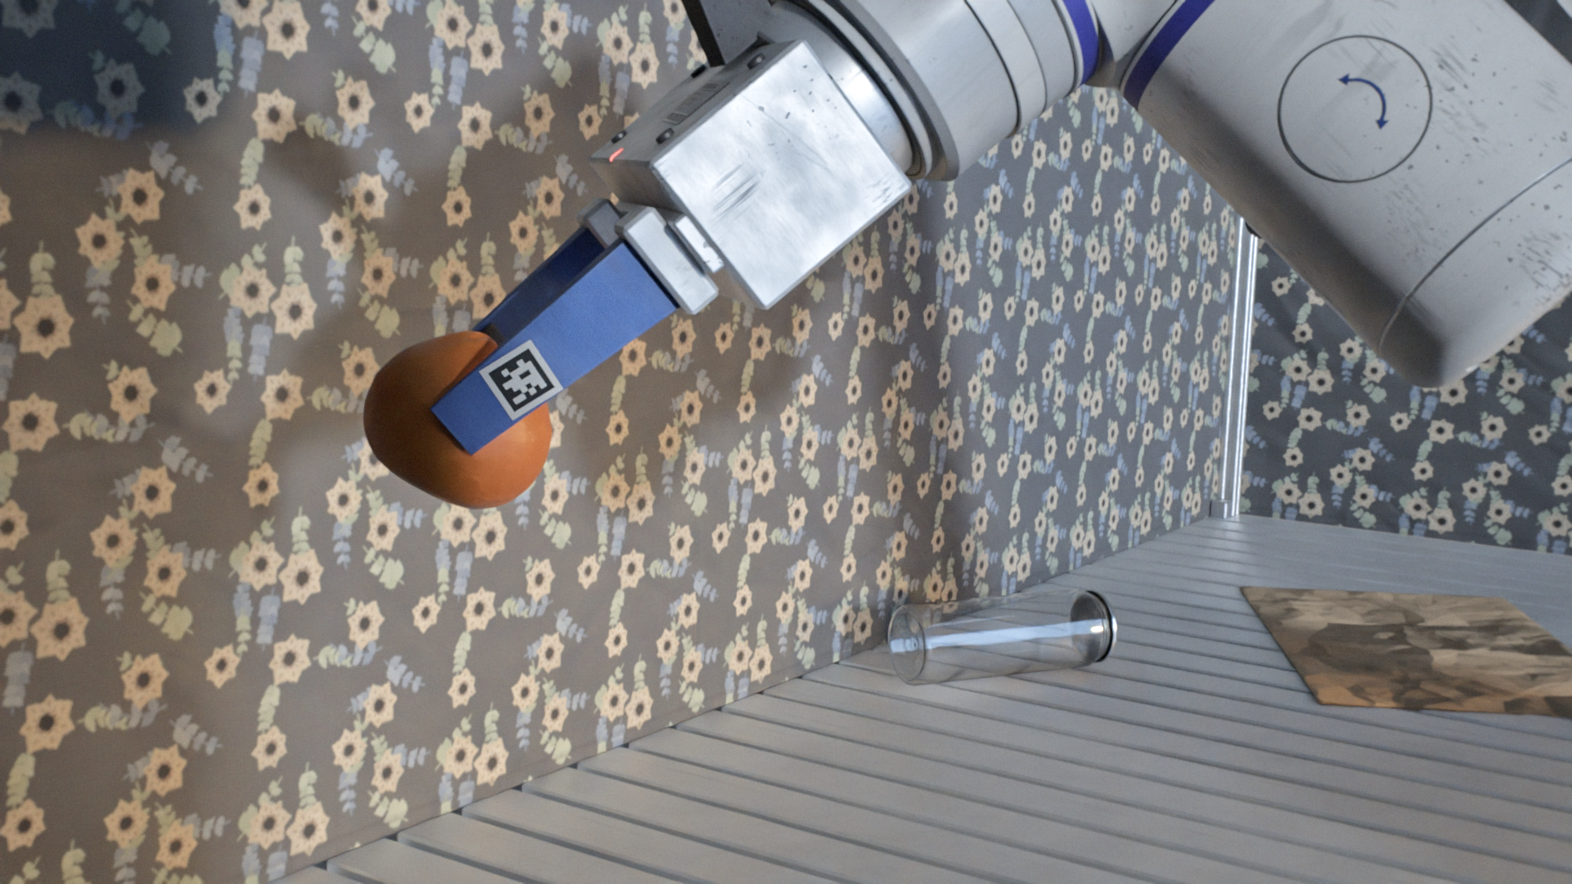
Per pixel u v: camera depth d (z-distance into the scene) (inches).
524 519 39.18
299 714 34.49
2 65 27.87
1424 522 70.64
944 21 20.84
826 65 21.20
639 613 43.00
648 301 20.80
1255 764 42.46
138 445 30.75
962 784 40.66
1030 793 40.14
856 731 44.42
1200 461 72.69
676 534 43.85
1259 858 36.50
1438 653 52.80
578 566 40.90
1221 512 73.88
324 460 34.25
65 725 30.22
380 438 21.46
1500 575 63.96
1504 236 19.83
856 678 49.16
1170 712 46.53
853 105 20.41
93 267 29.62
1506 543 68.94
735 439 45.43
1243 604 58.76
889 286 50.79
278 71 32.25
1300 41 20.40
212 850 33.14
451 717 38.02
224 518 32.45
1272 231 21.82
